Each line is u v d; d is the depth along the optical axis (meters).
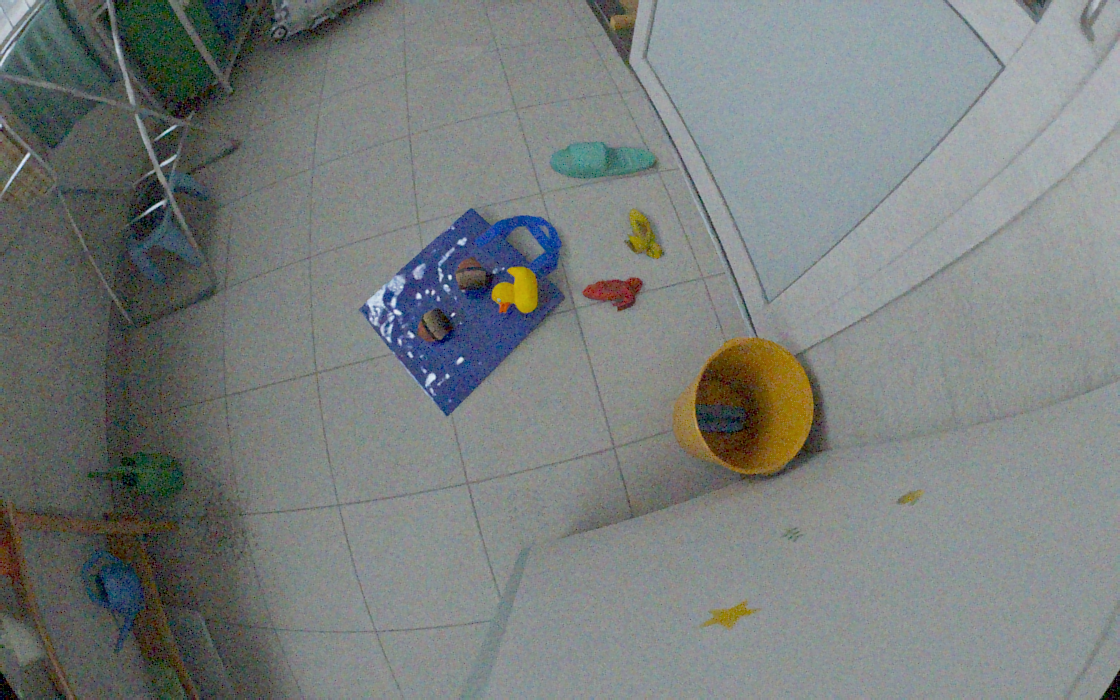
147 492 0.670
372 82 1.186
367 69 1.209
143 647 0.477
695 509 0.636
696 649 0.197
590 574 0.438
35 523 0.258
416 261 0.969
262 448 0.846
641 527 0.630
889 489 0.321
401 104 1.147
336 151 1.097
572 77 1.177
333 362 0.914
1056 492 0.108
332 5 1.209
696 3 0.744
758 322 0.914
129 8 0.595
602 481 0.848
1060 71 0.120
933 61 0.296
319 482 0.831
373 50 1.243
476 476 0.848
